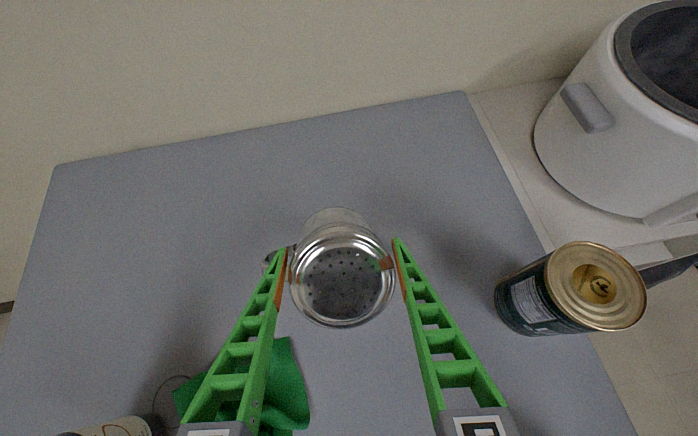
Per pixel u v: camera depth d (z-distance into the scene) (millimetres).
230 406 346
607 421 320
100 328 398
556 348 352
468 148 481
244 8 361
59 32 349
